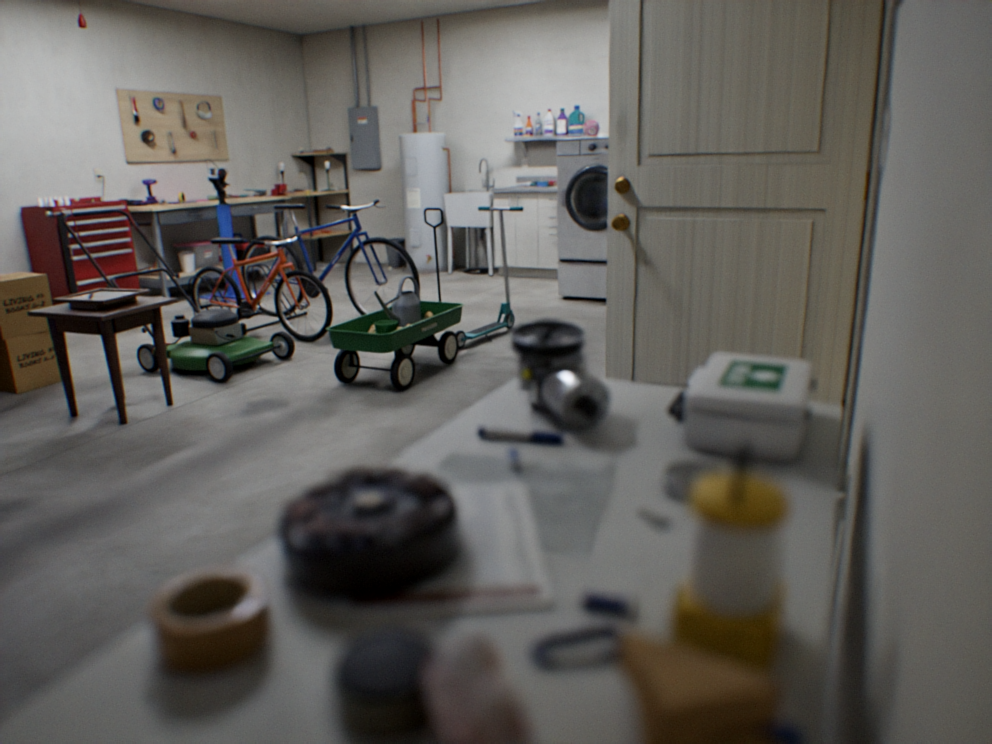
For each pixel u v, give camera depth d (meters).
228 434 3.282
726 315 2.689
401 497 0.817
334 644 0.663
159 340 3.602
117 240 6.048
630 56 2.600
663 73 2.565
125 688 0.608
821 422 1.176
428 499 0.824
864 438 1.159
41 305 4.051
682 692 0.490
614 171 2.742
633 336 2.892
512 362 4.326
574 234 6.014
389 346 3.695
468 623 0.689
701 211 2.637
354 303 5.464
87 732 0.559
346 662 0.573
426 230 7.815
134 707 0.586
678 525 0.861
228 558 2.227
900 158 0.976
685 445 1.101
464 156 7.990
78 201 6.023
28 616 1.942
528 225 7.229
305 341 5.005
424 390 3.841
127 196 6.657
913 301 0.635
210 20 7.284
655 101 2.604
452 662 0.501
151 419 3.510
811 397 2.617
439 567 0.760
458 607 0.708
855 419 1.578
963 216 0.407
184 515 2.514
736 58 2.438
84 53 6.109
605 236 5.901
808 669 0.609
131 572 2.157
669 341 2.821
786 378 1.112
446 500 0.804
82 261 5.813
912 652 0.415
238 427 3.368
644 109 2.635
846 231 2.417
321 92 8.588
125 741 0.550
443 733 0.477
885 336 0.937
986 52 0.375
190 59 7.120
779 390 1.053
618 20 2.585
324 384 3.999
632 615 0.693
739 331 2.682
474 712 0.469
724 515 0.583
